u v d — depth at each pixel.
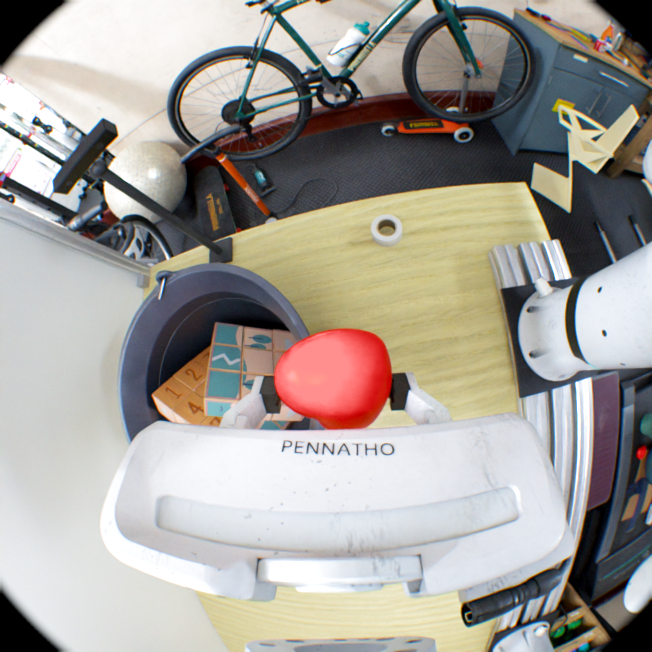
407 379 0.147
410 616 0.337
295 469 0.093
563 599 0.528
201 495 0.080
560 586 0.231
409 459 0.094
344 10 0.600
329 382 0.123
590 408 0.305
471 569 0.053
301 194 1.354
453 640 0.288
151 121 1.027
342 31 0.724
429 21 0.445
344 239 0.493
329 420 0.132
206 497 0.080
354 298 0.472
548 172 1.033
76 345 0.386
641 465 0.579
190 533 0.068
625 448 0.643
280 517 0.078
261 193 1.374
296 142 1.435
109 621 0.170
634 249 0.849
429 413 0.122
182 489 0.081
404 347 0.440
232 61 0.818
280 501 0.081
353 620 0.361
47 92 0.425
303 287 0.497
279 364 0.134
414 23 0.647
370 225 0.485
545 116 0.754
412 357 0.435
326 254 0.496
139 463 0.086
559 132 0.823
